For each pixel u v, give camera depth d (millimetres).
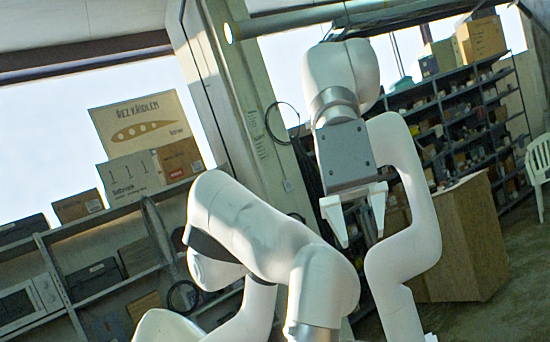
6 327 3140
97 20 3718
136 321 3731
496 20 6639
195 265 651
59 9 3393
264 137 3569
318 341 532
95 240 3820
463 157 6421
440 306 4204
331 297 537
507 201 6592
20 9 3215
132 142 4134
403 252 806
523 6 2244
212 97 3806
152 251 3758
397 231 4447
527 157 5405
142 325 935
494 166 6728
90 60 3961
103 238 3856
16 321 3172
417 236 810
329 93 564
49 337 3607
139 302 3754
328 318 538
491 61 6766
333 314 544
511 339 2913
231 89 3489
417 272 829
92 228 3776
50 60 3758
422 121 5876
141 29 4139
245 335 823
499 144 6972
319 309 531
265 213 576
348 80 586
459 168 6374
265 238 555
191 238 631
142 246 3710
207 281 656
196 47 3697
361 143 565
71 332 3696
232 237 579
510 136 7184
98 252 3830
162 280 4131
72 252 3719
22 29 3413
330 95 563
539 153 8076
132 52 4157
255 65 3544
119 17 3814
